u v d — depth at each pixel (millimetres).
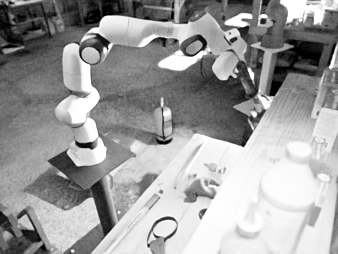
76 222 2206
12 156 2928
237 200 615
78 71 1149
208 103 3738
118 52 5595
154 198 1236
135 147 2739
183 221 1156
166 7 5425
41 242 1926
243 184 654
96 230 2125
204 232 551
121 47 5856
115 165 1436
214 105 3687
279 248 456
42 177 2648
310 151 383
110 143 1595
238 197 622
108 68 4898
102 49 1049
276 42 2972
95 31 1100
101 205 1650
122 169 2705
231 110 3566
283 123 862
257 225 343
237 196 625
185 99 3852
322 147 659
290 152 385
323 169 688
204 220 574
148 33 1085
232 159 1471
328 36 2905
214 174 1381
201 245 527
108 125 3366
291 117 889
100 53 1049
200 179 1225
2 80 4607
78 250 1991
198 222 1150
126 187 2504
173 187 1317
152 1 5573
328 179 572
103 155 1488
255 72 3521
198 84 4238
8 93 4191
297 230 429
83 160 1429
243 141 2408
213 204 608
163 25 1151
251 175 678
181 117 3464
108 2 8684
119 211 2256
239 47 1180
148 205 1205
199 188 1195
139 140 3091
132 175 2631
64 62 1136
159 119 2825
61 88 4277
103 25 1044
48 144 3084
